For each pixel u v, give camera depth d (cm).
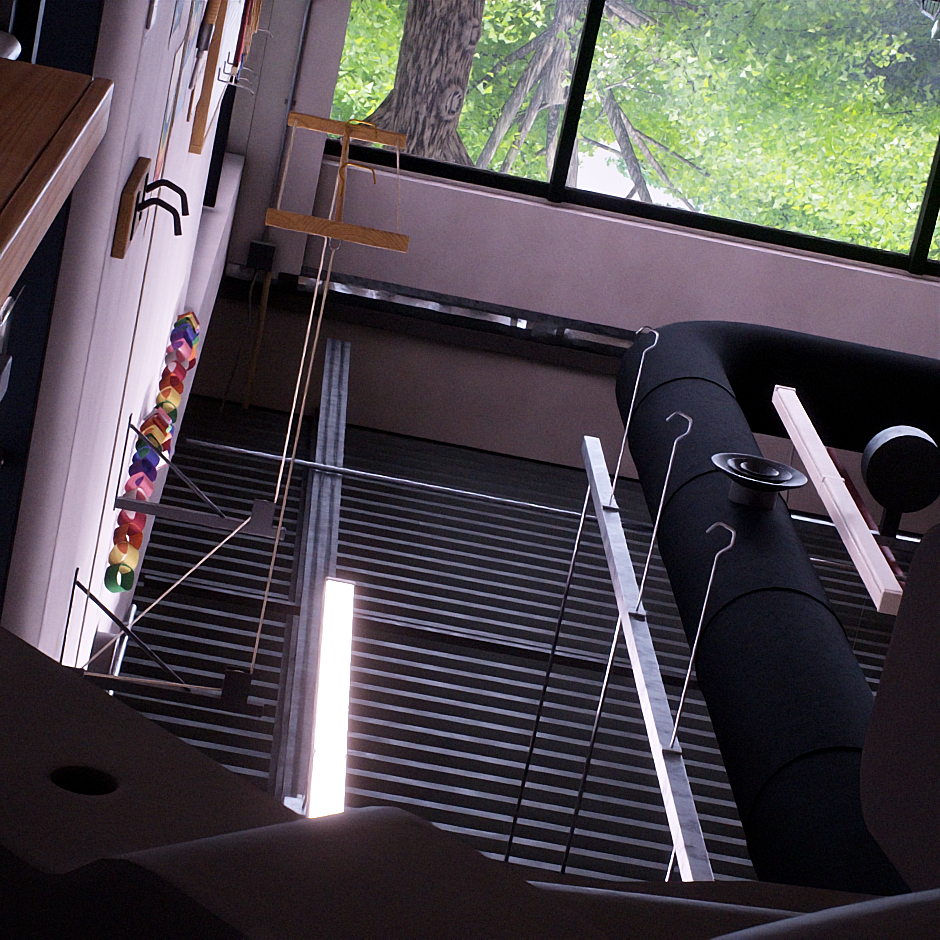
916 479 1041.8
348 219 1220.6
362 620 867.7
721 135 3327.1
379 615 1014.7
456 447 1264.1
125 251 377.6
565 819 872.8
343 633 687.8
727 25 3464.0
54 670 11.1
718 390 1031.3
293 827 9.5
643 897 11.7
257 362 1246.3
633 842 861.8
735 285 1234.4
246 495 1125.3
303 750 742.7
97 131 159.2
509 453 1261.8
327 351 1163.7
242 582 1023.5
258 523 538.2
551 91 3606.8
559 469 1255.5
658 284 1233.1
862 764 19.4
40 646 386.4
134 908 9.0
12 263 123.3
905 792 18.6
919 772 18.4
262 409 1256.4
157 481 799.2
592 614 1067.0
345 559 1070.7
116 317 420.3
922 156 3325.6
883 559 853.0
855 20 3651.1
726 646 782.1
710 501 894.5
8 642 11.3
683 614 849.6
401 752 897.5
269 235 1200.1
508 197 1226.6
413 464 1218.8
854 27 3764.3
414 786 868.9
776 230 1241.3
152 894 8.9
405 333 1238.7
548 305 1234.1
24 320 364.1
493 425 1257.9
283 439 1213.7
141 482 571.4
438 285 1230.0
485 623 1031.7
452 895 9.2
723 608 806.5
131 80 360.4
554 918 9.2
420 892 9.2
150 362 583.4
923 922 5.7
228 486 1127.0
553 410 1256.9
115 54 359.4
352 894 9.1
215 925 8.7
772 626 775.9
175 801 10.1
